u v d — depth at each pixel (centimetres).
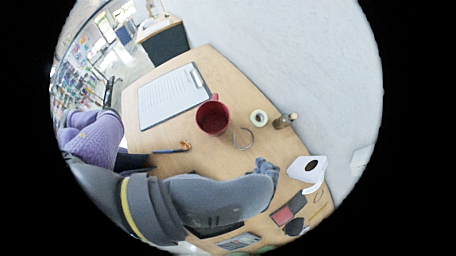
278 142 24.9
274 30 18.3
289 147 23.4
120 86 155.4
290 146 23.5
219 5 27.8
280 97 28.2
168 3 82.9
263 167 9.6
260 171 10.0
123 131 14.6
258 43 25.3
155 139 27.2
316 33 9.9
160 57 90.3
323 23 7.3
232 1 22.3
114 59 233.4
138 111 32.3
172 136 27.9
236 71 40.1
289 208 10.1
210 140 27.1
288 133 25.8
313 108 17.6
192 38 77.2
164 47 85.0
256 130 27.7
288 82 22.7
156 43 76.4
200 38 61.9
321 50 10.7
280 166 20.7
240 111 31.3
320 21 7.7
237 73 39.5
